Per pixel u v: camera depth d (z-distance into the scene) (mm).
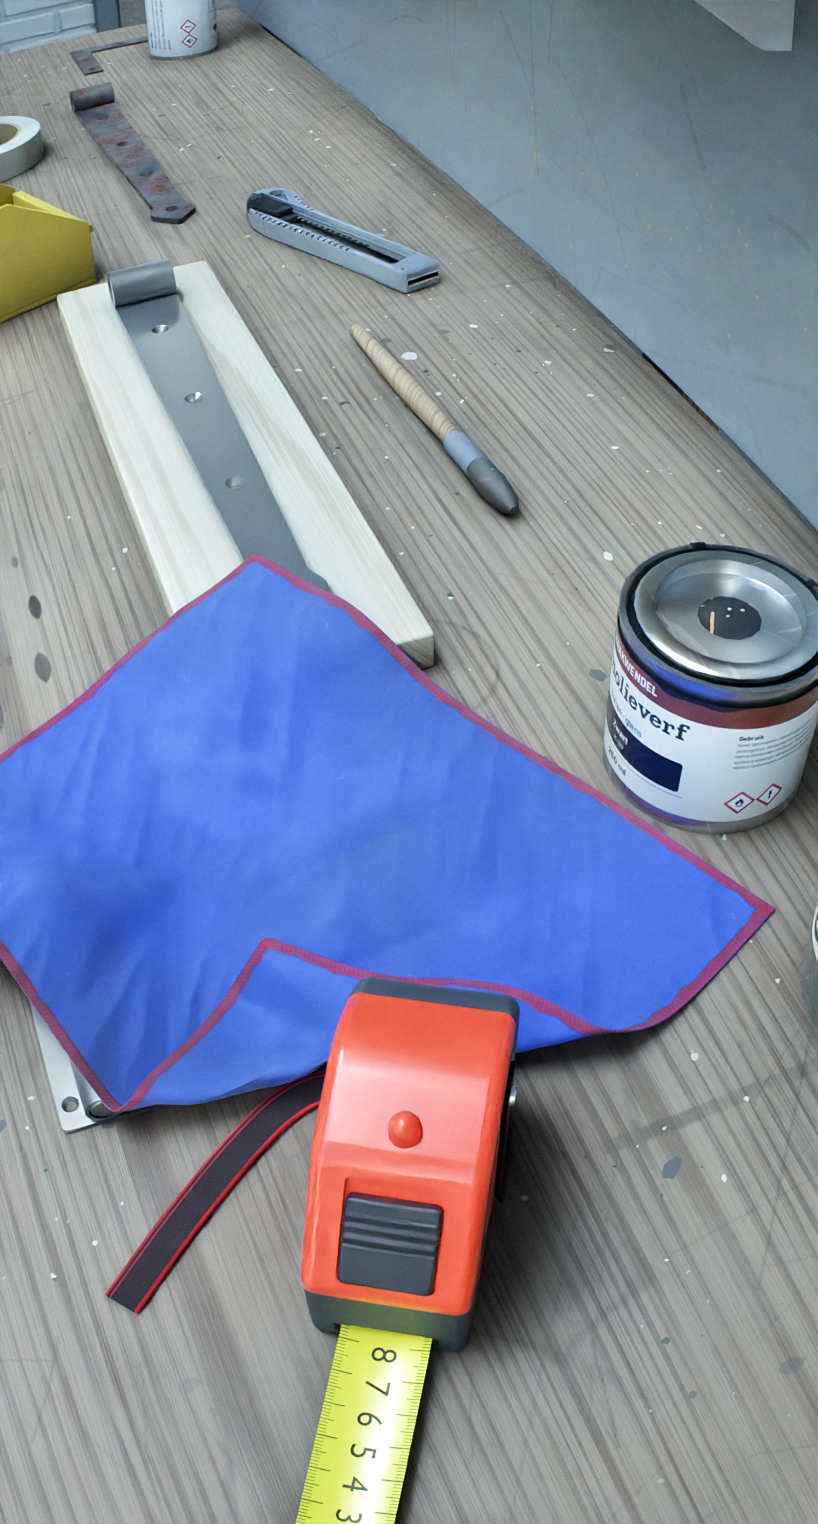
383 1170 319
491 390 671
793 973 433
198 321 696
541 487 613
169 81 1058
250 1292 365
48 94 1063
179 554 558
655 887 458
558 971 436
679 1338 351
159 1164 394
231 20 1202
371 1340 347
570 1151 394
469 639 545
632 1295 361
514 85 724
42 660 544
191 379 645
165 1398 342
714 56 524
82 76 1094
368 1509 313
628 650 446
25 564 587
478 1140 319
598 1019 422
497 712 517
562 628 548
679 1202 380
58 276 753
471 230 806
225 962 442
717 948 440
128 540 595
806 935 443
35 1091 411
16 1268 369
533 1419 337
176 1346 354
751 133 524
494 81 748
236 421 617
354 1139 321
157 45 1100
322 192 855
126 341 685
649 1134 396
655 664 433
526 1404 340
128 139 942
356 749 504
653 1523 312
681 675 428
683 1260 367
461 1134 320
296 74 1051
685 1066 412
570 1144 395
